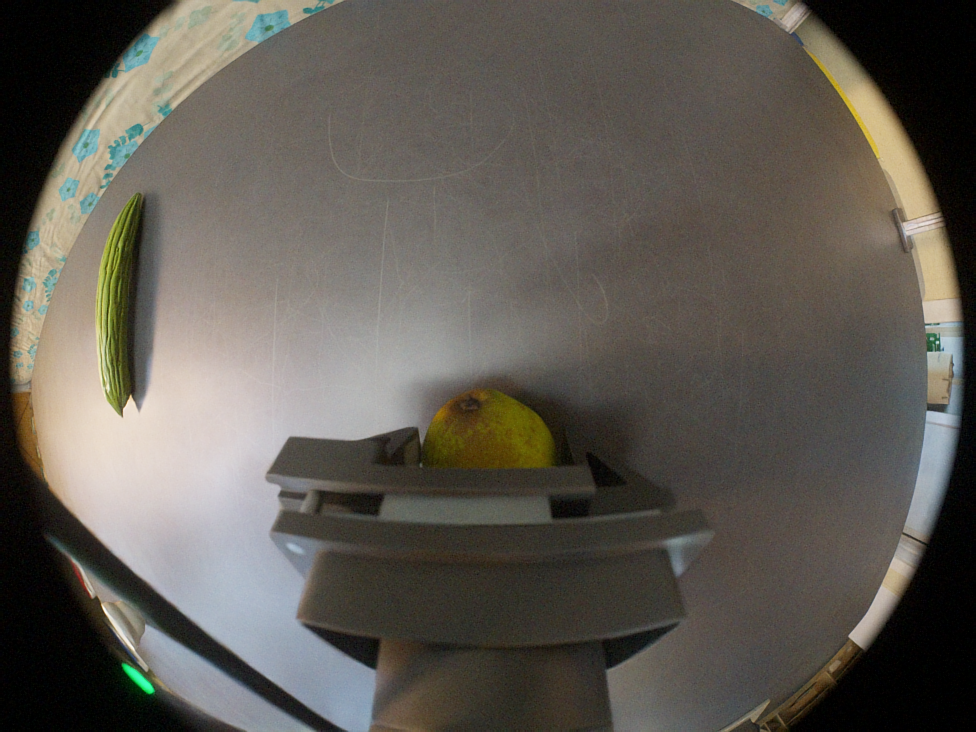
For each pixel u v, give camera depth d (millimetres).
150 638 190
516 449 117
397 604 55
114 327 152
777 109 162
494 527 67
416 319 171
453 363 171
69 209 123
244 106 170
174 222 173
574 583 58
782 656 172
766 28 156
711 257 168
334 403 173
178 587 181
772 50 158
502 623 52
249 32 146
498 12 166
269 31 161
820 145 162
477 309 171
